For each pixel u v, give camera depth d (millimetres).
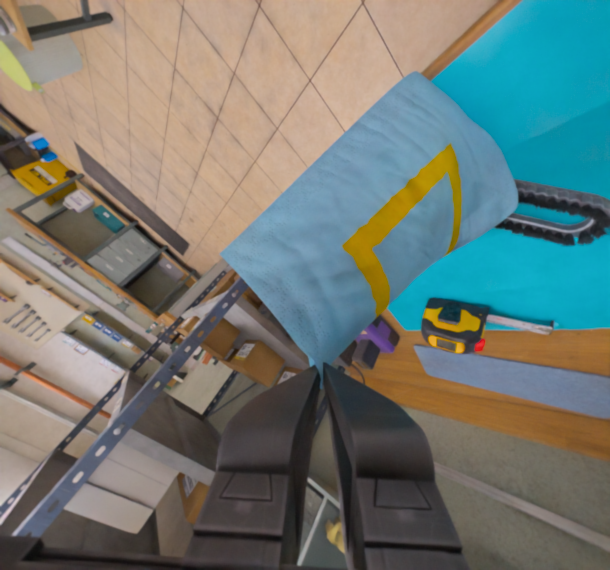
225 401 1486
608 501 361
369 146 171
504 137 206
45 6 1446
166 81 1410
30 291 3067
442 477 514
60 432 3058
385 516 52
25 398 2848
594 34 150
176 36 1185
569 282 266
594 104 167
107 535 881
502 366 424
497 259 289
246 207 1917
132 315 3651
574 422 422
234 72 1174
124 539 912
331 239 148
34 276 3106
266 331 770
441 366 524
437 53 794
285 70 1055
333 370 121
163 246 3650
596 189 201
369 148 170
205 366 2307
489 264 299
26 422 2912
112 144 2223
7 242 3010
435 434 579
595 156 188
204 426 1333
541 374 390
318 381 125
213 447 1013
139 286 3754
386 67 883
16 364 2898
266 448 62
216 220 2299
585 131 179
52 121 2476
